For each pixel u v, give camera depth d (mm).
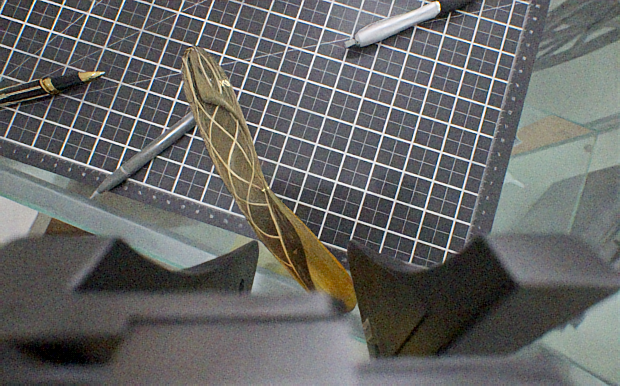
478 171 203
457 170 203
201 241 1179
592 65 1244
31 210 433
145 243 210
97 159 206
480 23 214
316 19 215
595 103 1227
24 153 206
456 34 213
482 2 216
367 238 199
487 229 199
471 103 208
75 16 217
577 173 1198
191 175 204
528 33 213
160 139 196
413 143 205
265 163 204
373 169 203
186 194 203
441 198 201
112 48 214
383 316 95
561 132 328
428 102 208
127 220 213
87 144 207
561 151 1207
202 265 94
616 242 1108
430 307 64
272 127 207
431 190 202
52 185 228
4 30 216
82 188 498
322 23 215
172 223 876
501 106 207
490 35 213
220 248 1176
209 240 1179
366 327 118
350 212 201
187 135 207
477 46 212
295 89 210
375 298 104
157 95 210
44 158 206
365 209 201
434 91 209
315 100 209
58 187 229
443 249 198
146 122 208
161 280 57
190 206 202
